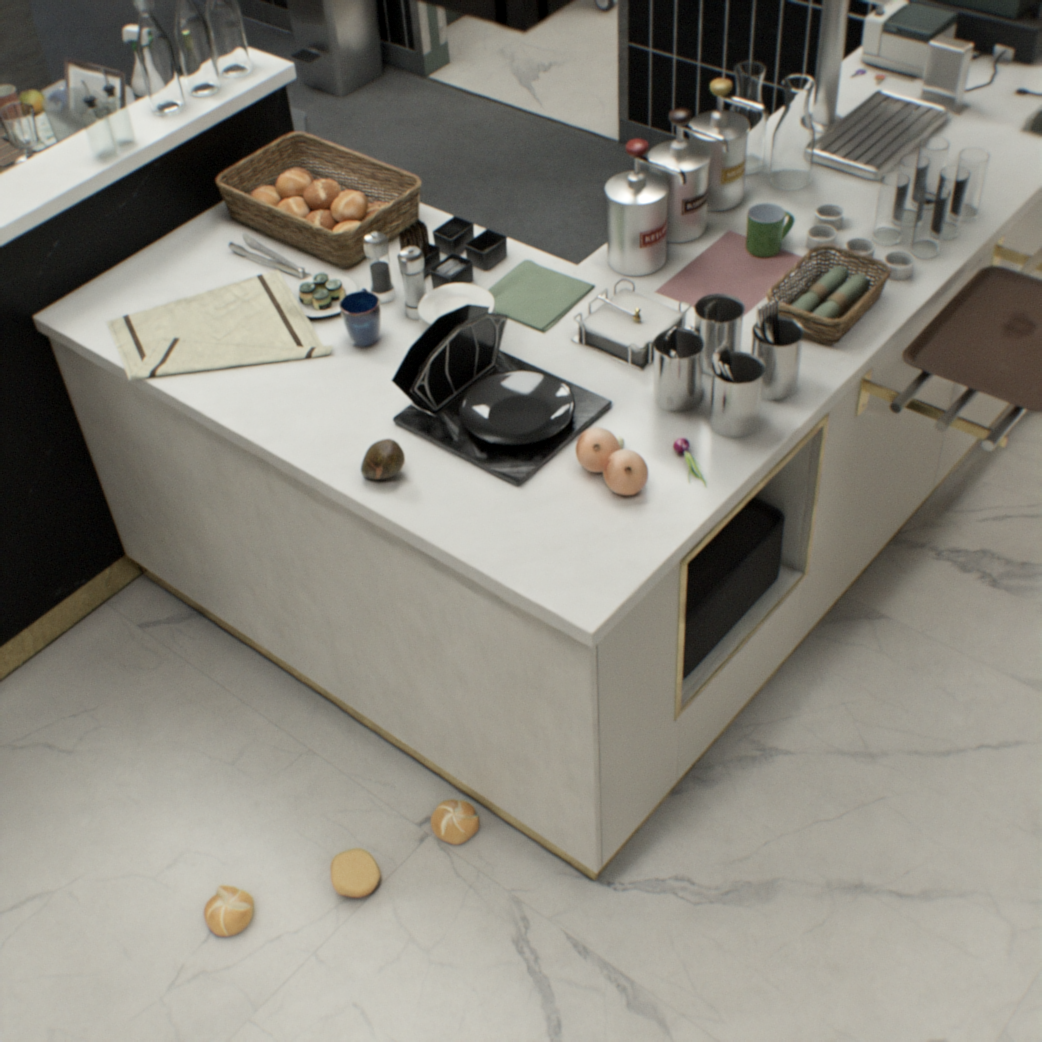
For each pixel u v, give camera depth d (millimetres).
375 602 2911
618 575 2463
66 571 3630
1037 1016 2750
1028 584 3555
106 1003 2941
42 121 3866
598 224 4923
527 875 3074
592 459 2617
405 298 3128
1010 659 3388
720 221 3242
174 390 2958
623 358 2898
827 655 3445
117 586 3805
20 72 5565
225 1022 2887
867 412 3032
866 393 2965
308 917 3046
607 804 2825
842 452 3017
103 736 3458
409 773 3298
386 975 2932
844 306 2929
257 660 3594
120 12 6579
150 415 3132
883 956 2868
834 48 3354
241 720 3457
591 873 3036
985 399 3706
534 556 2514
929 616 3507
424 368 2707
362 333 2965
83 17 6575
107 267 3315
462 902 3040
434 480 2684
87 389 3289
